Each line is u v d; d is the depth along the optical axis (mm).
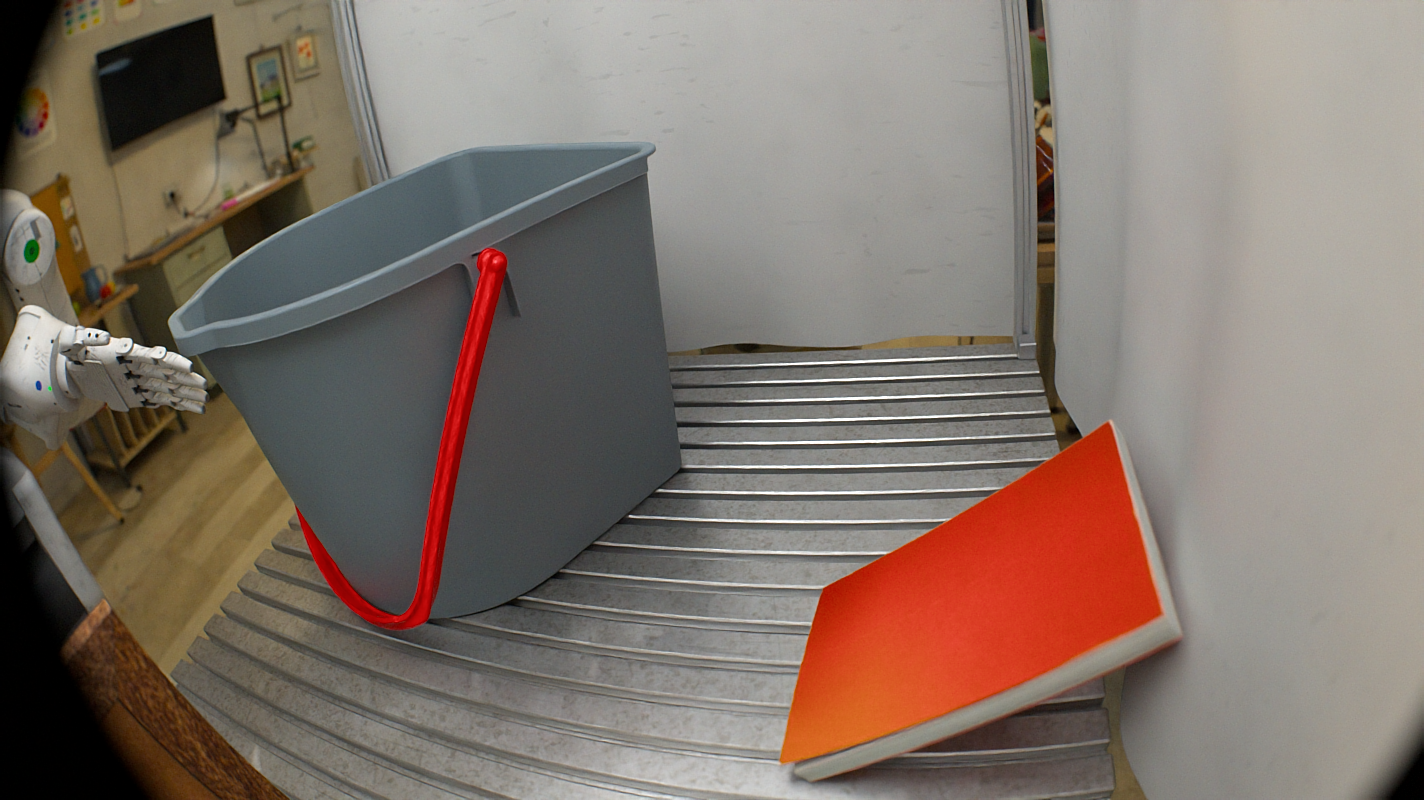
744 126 658
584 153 546
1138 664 304
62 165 1965
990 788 301
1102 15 386
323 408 360
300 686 401
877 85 628
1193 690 234
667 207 714
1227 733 203
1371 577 130
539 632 445
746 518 532
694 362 757
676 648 425
